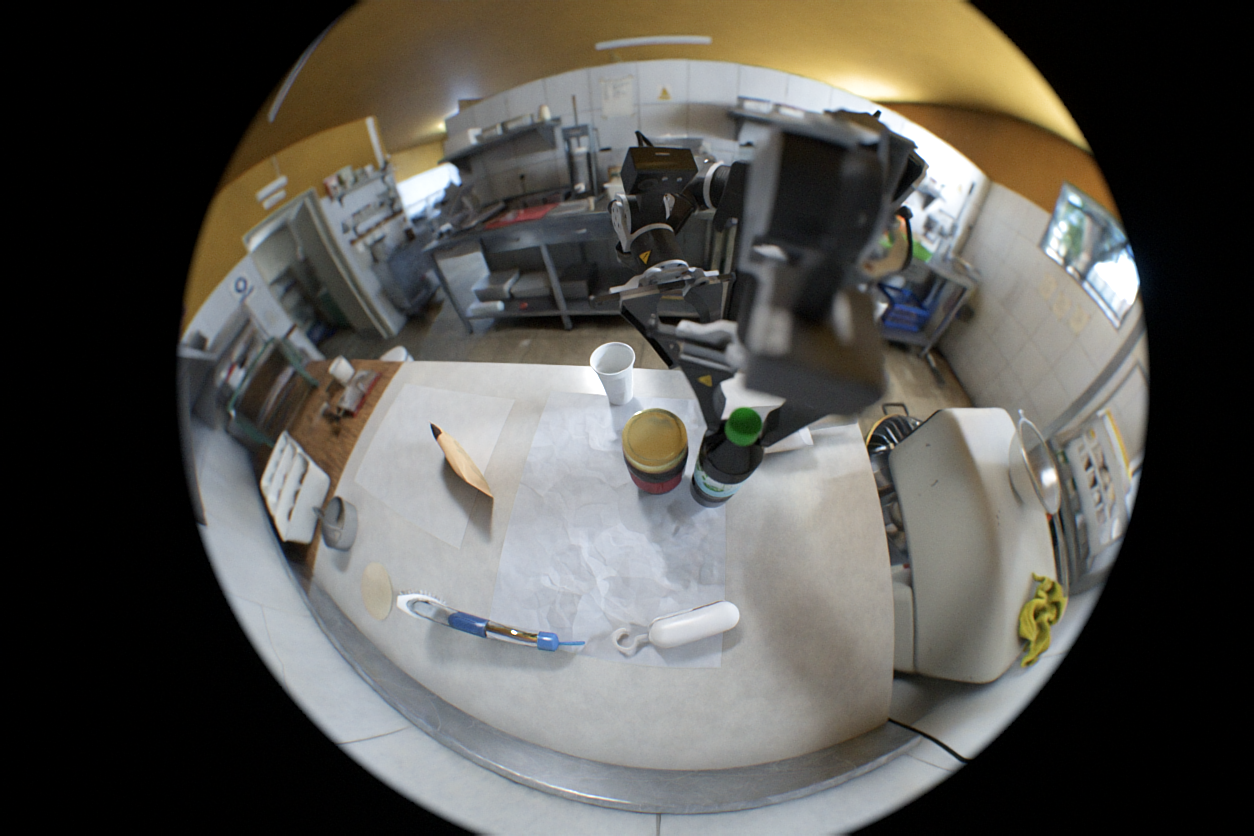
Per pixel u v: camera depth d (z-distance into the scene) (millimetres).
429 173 3481
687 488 365
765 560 292
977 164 747
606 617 248
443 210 1182
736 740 121
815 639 207
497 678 165
